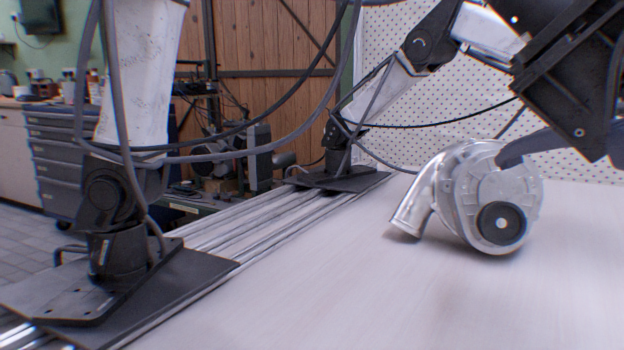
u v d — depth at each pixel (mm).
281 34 2555
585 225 705
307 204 830
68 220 2753
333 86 415
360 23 1143
